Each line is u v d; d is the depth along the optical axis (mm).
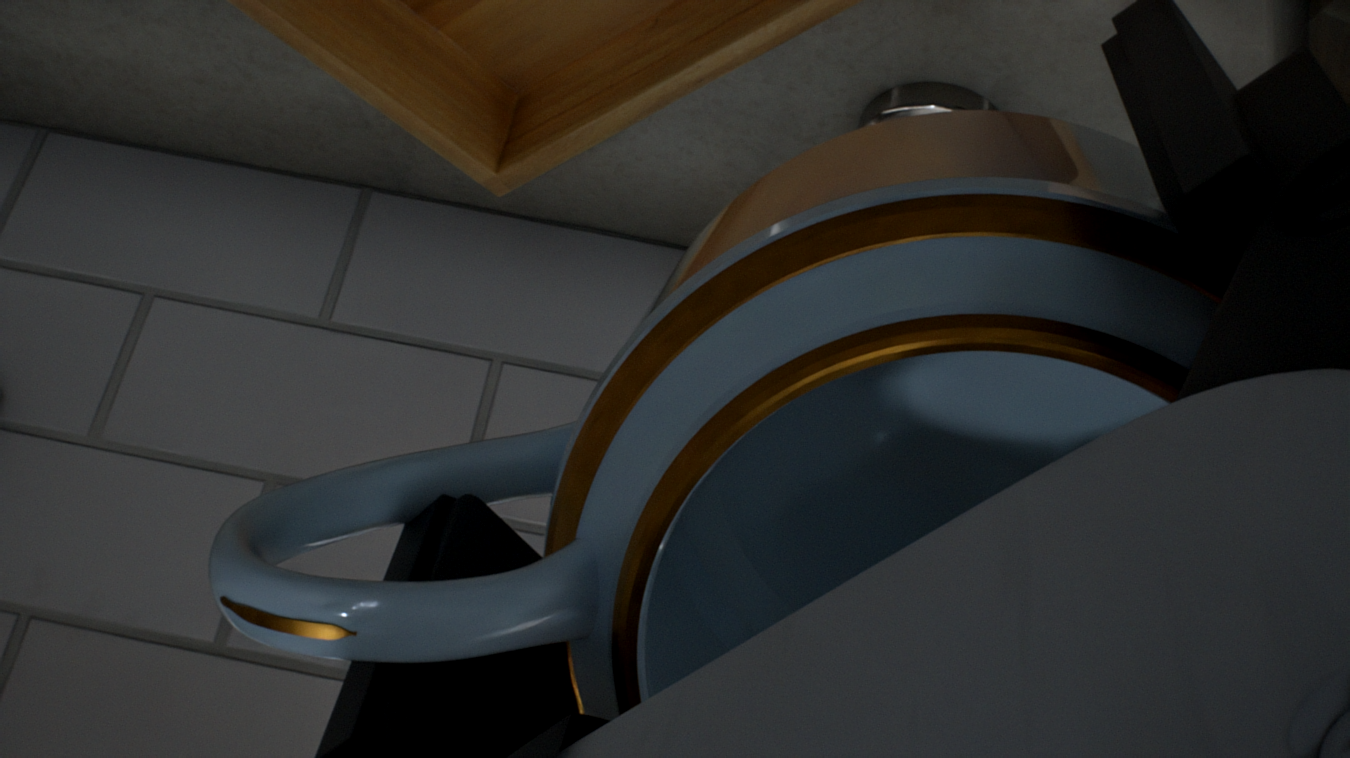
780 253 145
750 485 210
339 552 641
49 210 707
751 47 550
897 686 81
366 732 144
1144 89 126
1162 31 131
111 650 610
